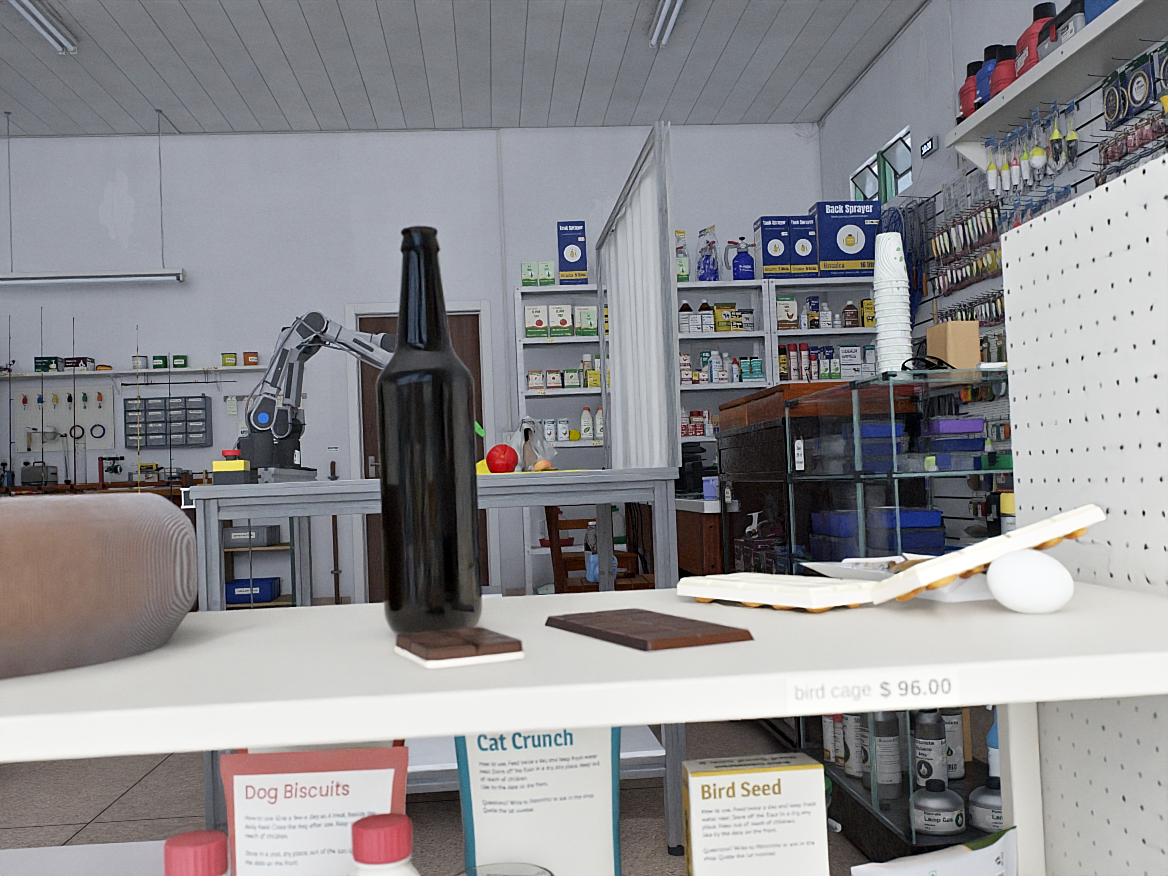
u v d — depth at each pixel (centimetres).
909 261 634.4
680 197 827.7
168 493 727.8
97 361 791.6
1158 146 409.3
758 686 57.8
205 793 244.8
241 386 798.6
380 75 704.6
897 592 79.8
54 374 765.7
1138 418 86.5
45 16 591.1
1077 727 97.5
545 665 63.7
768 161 833.8
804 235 687.1
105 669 69.1
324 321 296.5
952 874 93.5
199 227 800.2
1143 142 418.1
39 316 789.6
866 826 244.1
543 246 818.7
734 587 87.6
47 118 758.0
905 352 250.6
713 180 830.1
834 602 81.5
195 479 792.0
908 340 251.8
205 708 55.7
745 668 60.0
